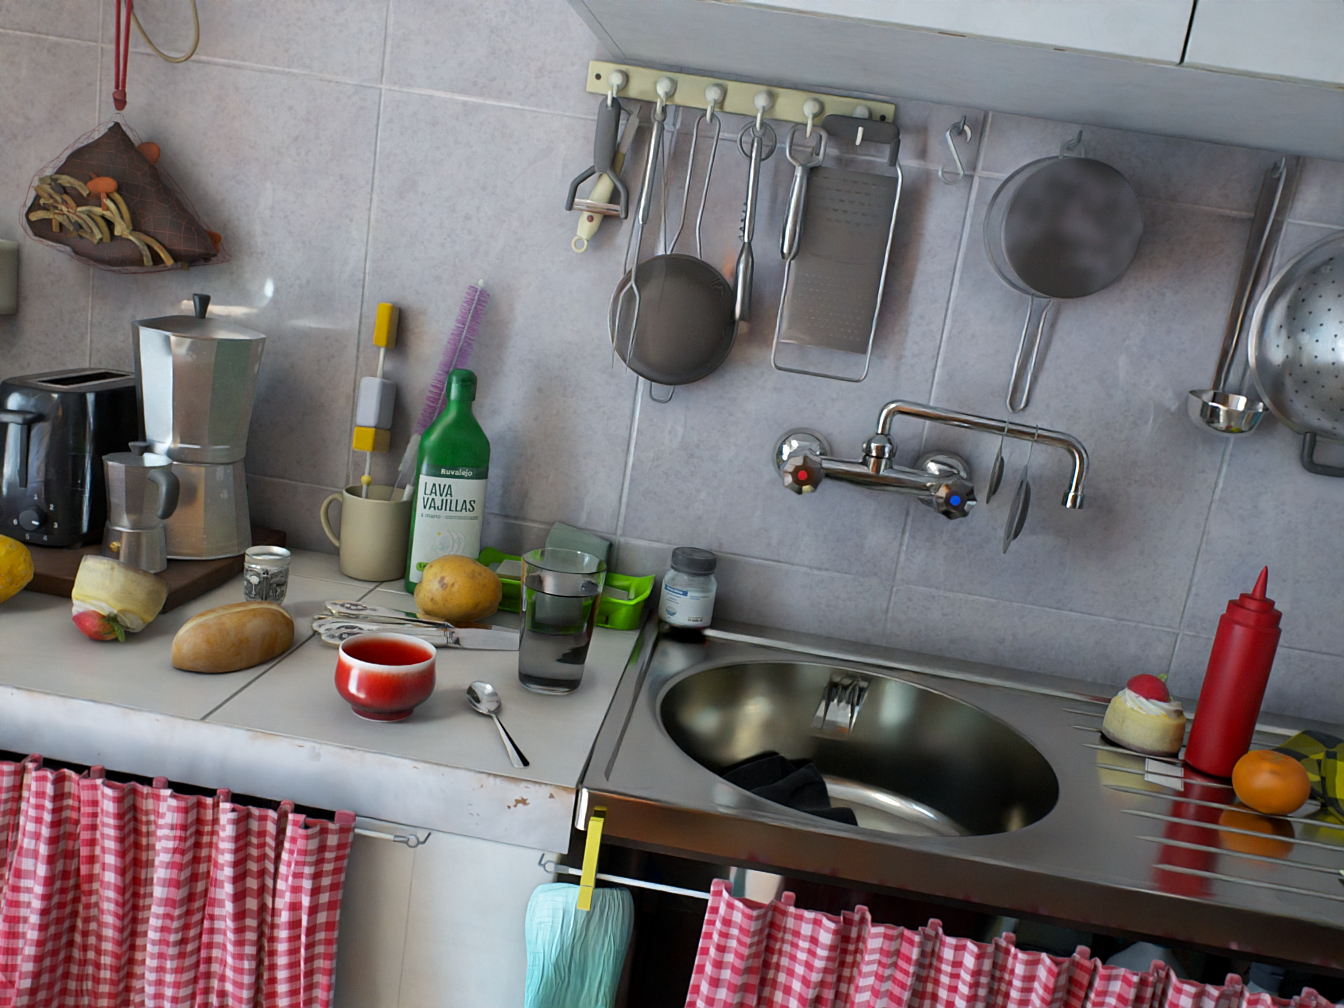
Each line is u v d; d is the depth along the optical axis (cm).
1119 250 116.0
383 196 130.9
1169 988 85.4
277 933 91.1
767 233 127.8
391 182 130.5
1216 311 125.2
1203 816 103.6
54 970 91.2
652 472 134.5
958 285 127.1
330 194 131.4
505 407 134.5
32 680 94.1
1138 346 126.7
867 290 125.7
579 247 130.0
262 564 111.9
